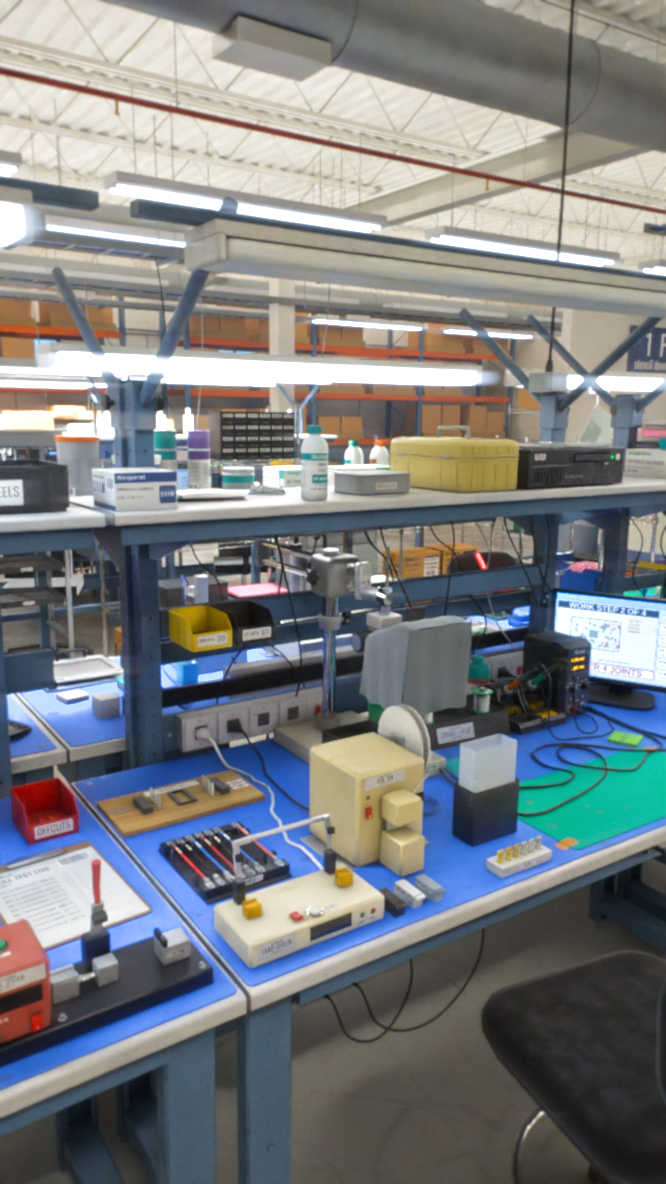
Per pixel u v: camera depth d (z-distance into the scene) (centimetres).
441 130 902.6
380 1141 214.9
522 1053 162.2
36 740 224.0
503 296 193.7
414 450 228.5
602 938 297.8
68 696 253.5
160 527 172.9
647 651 264.5
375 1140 215.2
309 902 149.7
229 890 160.7
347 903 149.5
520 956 287.2
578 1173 207.3
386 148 935.2
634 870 313.1
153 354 252.5
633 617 264.7
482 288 184.4
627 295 208.2
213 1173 143.8
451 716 237.2
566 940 296.3
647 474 276.7
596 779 213.2
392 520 204.8
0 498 159.6
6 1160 209.3
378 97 800.0
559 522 281.6
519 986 179.6
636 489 248.6
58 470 164.4
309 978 140.0
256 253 154.0
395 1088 231.3
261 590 573.2
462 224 1340.4
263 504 185.3
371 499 198.7
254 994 134.6
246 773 212.8
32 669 209.5
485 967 281.2
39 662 210.1
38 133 929.8
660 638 262.0
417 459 227.9
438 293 189.5
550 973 184.7
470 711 241.4
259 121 849.7
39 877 165.8
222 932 146.5
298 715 238.3
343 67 391.7
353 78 761.0
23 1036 120.7
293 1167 207.5
